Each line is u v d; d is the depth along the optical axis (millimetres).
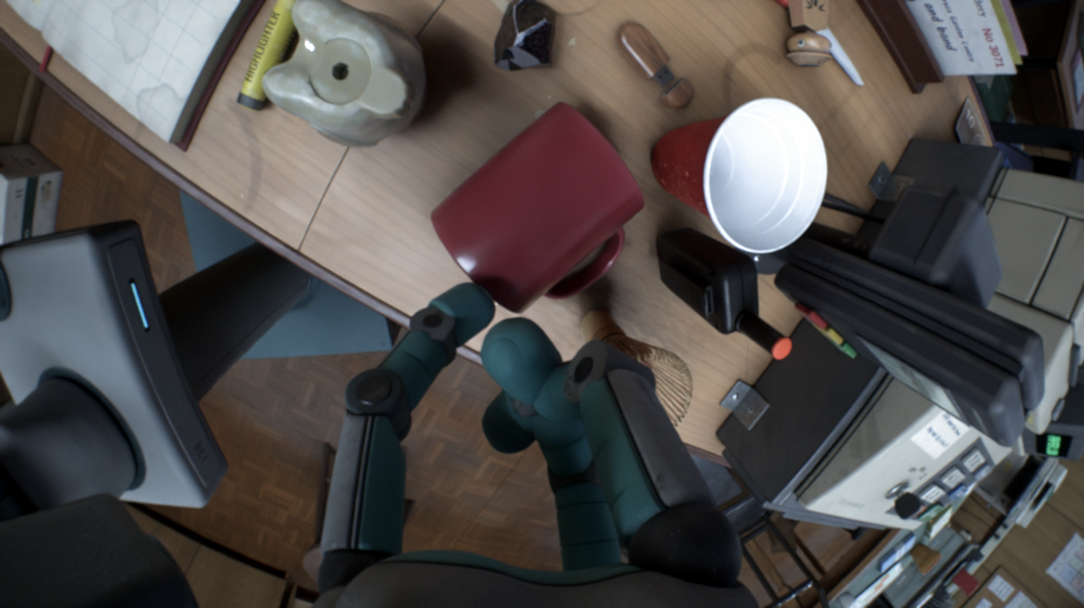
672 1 251
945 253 157
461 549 1558
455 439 1369
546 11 207
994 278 174
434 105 231
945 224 162
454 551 60
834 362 320
